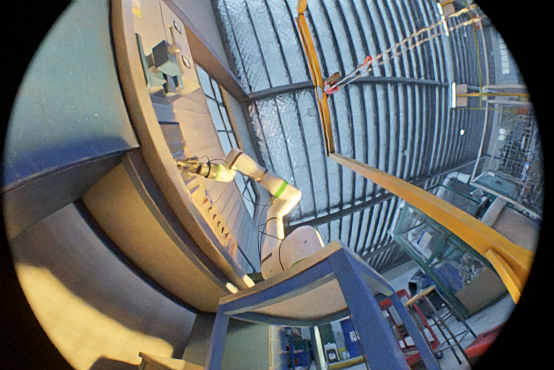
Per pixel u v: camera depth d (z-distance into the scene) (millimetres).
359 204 9569
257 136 7277
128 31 112
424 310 1162
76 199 256
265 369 367
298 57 5519
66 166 74
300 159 8016
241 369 371
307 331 5501
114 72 132
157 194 258
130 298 430
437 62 4656
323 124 1895
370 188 9370
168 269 445
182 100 1496
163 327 513
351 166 1391
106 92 126
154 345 376
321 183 8816
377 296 248
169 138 1005
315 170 8388
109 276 376
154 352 343
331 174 8600
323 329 3435
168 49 189
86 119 98
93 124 111
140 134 212
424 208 537
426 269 1298
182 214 304
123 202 289
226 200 2344
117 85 147
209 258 381
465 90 484
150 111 214
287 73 5908
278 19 4460
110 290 345
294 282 150
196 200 1249
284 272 174
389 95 6404
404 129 7434
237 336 562
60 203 151
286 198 742
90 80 89
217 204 1986
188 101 1647
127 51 129
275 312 251
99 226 343
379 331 52
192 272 438
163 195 277
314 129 7289
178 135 1140
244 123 5985
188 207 299
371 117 7070
